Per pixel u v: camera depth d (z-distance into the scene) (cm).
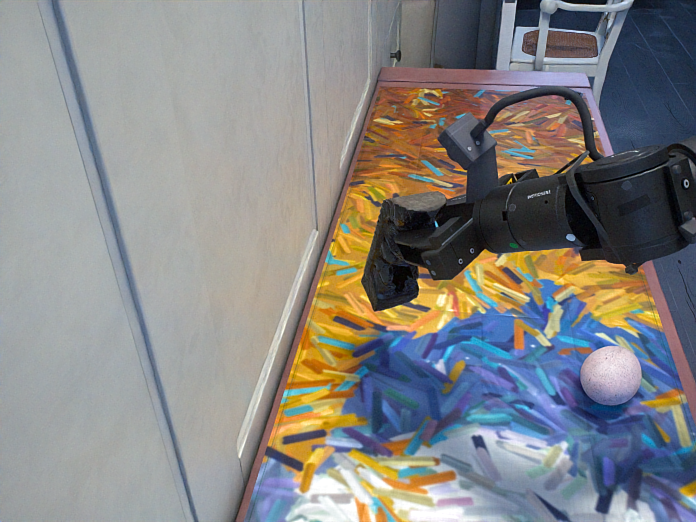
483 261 93.7
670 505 62.0
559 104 136.7
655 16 431.9
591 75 267.2
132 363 41.1
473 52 276.2
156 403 44.8
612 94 331.1
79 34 31.6
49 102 30.8
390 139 125.8
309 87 82.7
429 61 257.1
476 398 73.2
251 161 62.7
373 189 110.8
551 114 132.8
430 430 69.8
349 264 94.0
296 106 79.0
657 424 69.6
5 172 28.1
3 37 27.4
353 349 80.0
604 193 45.4
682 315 196.8
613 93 332.1
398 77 151.6
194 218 49.6
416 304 86.5
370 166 117.4
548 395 73.3
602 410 71.3
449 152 54.3
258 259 67.5
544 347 79.4
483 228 54.9
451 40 274.8
